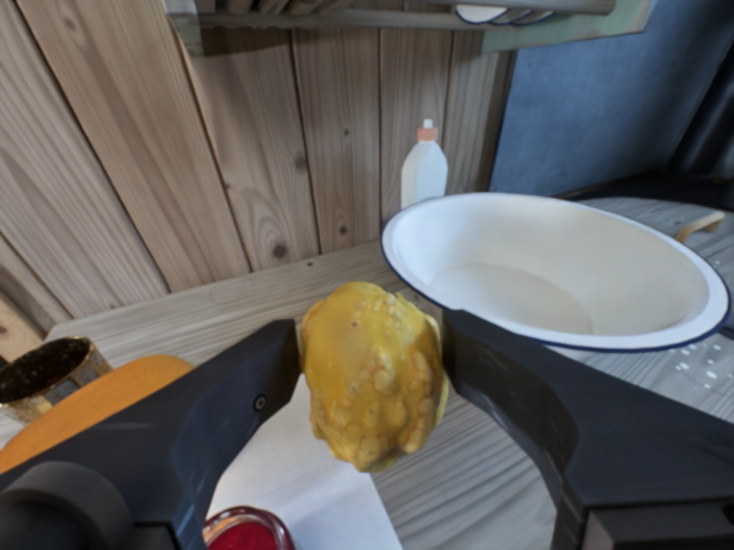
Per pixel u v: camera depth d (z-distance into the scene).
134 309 0.455
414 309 0.119
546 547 0.201
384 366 0.090
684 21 0.669
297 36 0.398
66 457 0.053
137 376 0.188
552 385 0.064
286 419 0.291
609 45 0.610
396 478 0.243
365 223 0.611
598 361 0.331
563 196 0.865
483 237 0.505
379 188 0.582
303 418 0.291
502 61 0.548
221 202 0.469
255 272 0.532
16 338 0.427
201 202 0.456
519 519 0.215
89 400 0.172
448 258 0.503
